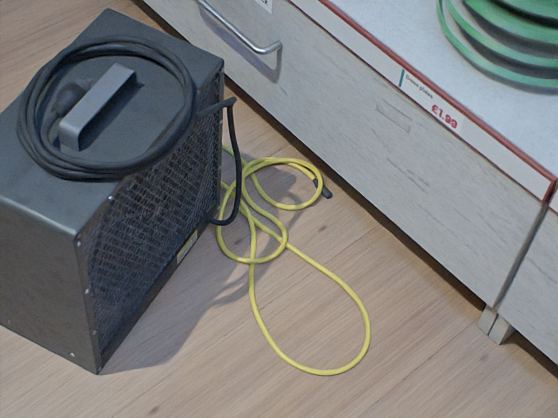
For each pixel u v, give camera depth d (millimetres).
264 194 1368
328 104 1233
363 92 1161
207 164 1248
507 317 1174
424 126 1104
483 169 1064
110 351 1187
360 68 1141
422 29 1103
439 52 1082
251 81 1353
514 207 1057
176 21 1432
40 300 1098
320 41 1176
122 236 1140
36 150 980
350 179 1285
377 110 1158
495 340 1252
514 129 1019
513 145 1007
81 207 968
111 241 1042
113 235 1039
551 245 1044
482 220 1112
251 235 1323
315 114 1269
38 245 996
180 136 1017
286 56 1251
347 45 1130
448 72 1064
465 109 1033
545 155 1000
